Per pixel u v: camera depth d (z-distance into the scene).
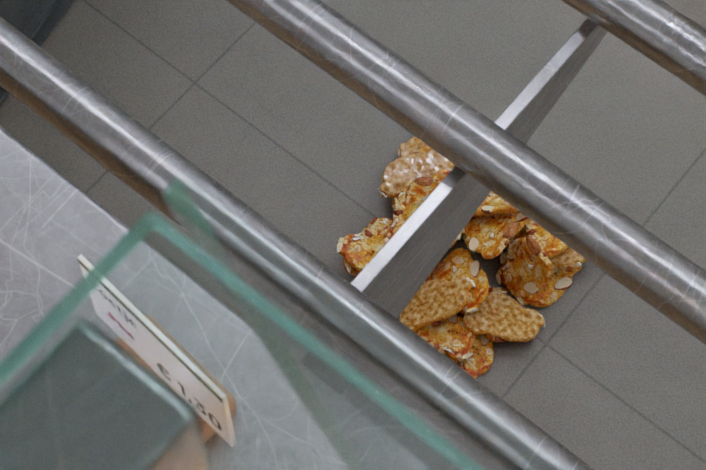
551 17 1.931
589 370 1.733
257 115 1.872
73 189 0.802
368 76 0.888
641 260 0.836
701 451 1.692
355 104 1.878
